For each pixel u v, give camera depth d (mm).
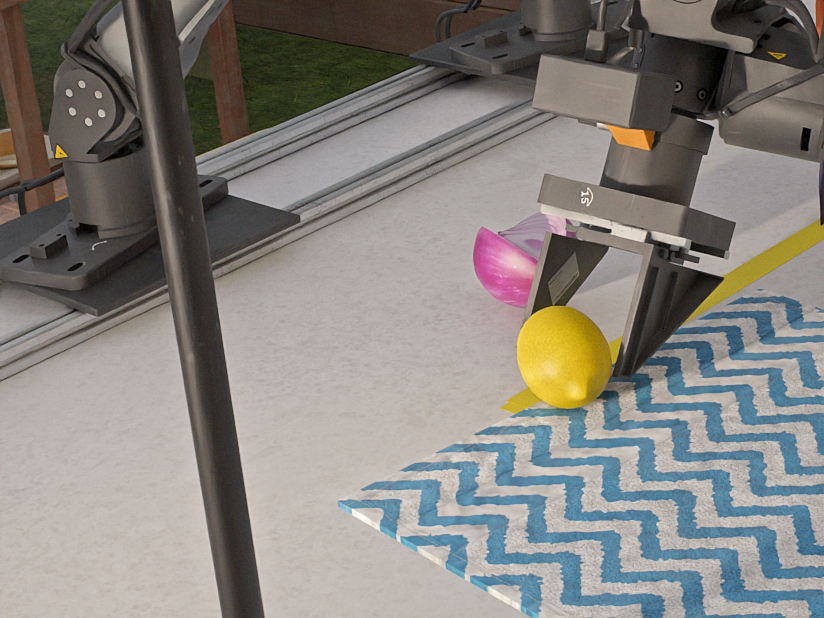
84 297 1311
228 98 3157
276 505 1091
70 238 1382
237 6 4835
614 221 1159
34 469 1156
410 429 1156
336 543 1048
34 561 1062
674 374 1177
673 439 1105
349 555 1036
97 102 1320
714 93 1160
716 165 1487
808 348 1191
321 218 1446
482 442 1124
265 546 1053
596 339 1130
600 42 1112
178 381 1243
